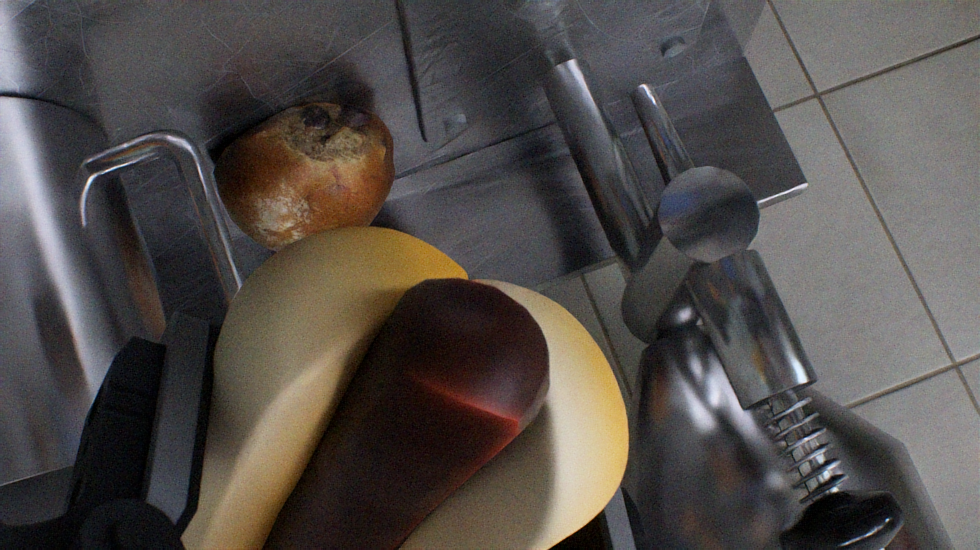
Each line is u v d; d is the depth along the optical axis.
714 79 0.708
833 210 0.710
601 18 0.576
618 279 0.700
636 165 0.691
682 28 0.623
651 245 0.476
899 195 0.712
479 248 0.677
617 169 0.587
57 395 0.403
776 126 0.697
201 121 0.540
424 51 0.540
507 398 0.125
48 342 0.412
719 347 0.444
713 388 0.529
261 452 0.152
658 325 0.548
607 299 0.696
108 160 0.467
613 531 0.175
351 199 0.565
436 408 0.125
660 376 0.551
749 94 0.704
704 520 0.481
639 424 0.548
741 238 0.447
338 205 0.562
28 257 0.426
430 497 0.153
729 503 0.480
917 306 0.690
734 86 0.706
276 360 0.135
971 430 0.665
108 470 0.137
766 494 0.476
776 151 0.692
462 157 0.696
